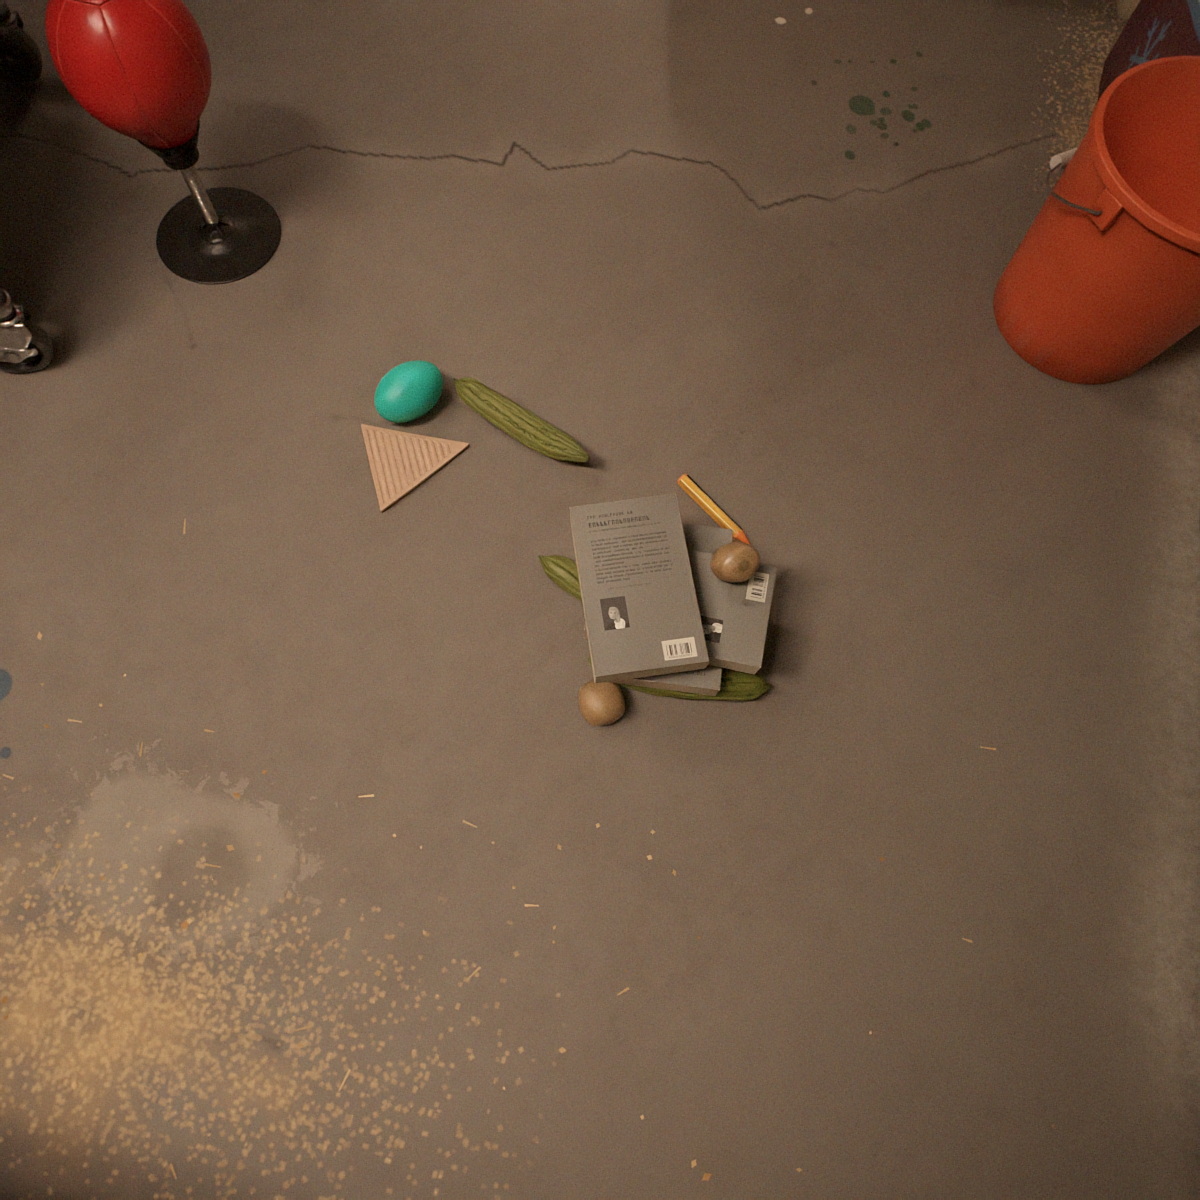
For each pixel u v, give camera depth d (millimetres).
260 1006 787
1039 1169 762
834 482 999
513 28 1240
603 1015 794
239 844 836
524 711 892
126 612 915
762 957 816
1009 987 814
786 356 1058
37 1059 766
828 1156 761
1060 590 960
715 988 805
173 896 818
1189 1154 770
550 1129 761
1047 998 812
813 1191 751
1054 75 1244
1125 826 871
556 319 1066
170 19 814
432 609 928
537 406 1021
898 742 894
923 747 893
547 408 1020
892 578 959
